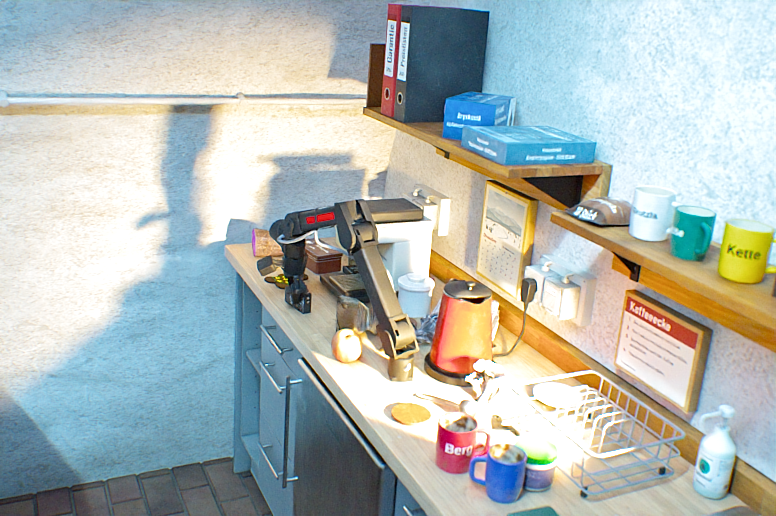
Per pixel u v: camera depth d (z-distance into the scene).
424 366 2.054
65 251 2.705
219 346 3.081
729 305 1.378
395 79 2.339
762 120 1.565
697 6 1.689
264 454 2.578
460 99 2.097
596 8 1.969
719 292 1.396
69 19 2.310
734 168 1.632
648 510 1.566
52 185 2.591
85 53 2.394
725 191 1.657
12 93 2.374
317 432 2.111
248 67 2.619
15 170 2.519
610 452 1.710
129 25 2.390
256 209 2.941
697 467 1.630
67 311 2.798
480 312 1.960
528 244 2.259
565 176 1.998
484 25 2.321
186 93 2.585
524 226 2.248
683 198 1.760
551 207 2.185
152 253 2.854
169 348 2.997
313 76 2.749
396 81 2.322
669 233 1.644
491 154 1.898
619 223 1.730
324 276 2.549
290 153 2.890
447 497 1.559
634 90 1.872
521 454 1.573
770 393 1.592
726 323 1.640
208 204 2.850
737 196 1.631
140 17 2.382
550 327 2.226
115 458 3.038
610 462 1.716
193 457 3.176
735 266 1.440
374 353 2.127
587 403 1.954
